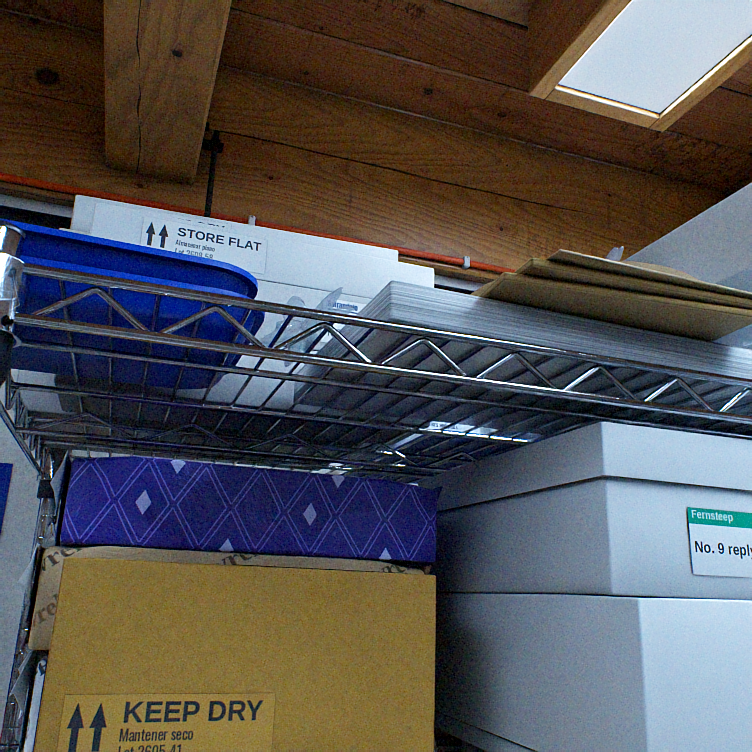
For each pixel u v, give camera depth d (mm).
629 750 399
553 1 1083
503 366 507
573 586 478
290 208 1282
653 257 760
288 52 1269
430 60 1275
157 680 428
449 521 661
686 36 1008
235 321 401
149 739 418
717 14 969
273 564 531
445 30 1207
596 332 486
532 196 1468
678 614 413
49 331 470
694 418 622
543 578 510
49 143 1169
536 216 1459
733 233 662
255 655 450
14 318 359
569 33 1026
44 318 363
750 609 428
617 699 413
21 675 464
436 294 448
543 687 485
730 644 418
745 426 633
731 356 525
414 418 663
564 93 1111
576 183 1516
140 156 1154
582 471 478
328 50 1261
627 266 446
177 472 524
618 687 414
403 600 490
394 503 575
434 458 810
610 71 1079
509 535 561
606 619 432
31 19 1213
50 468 872
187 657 436
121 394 601
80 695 412
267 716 443
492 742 548
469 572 614
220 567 456
